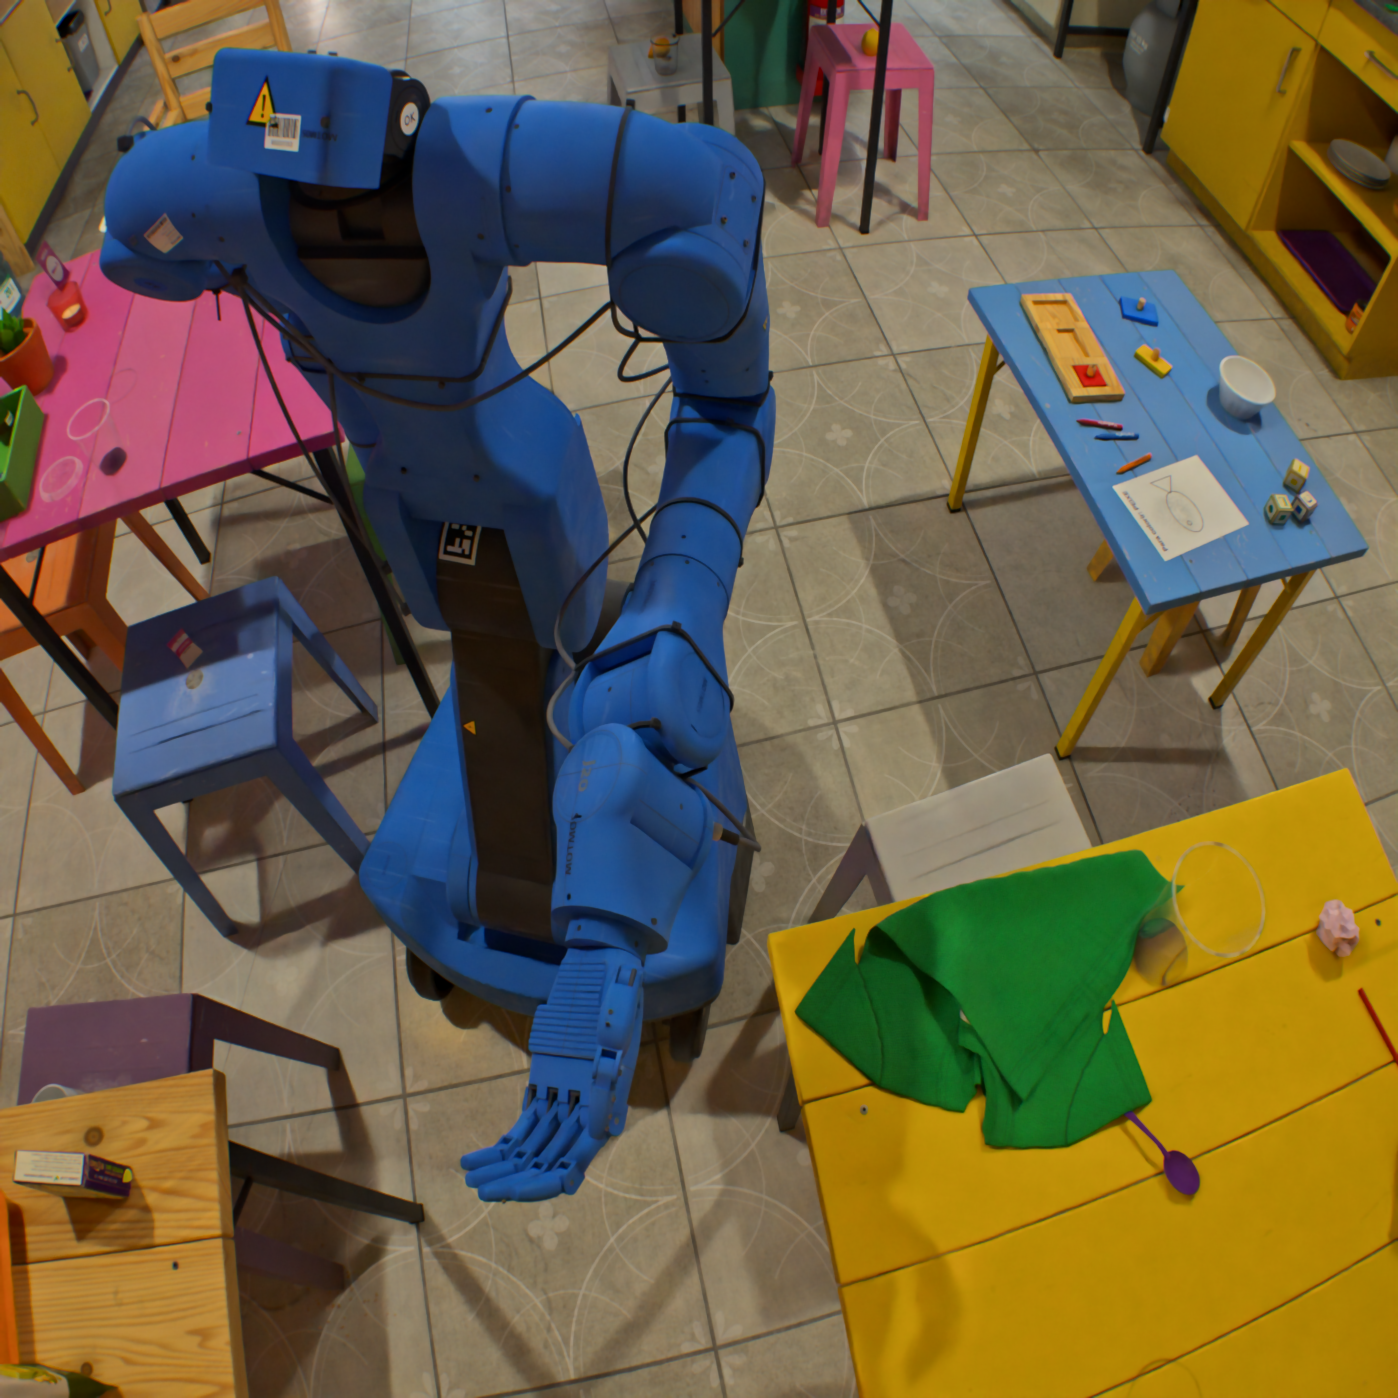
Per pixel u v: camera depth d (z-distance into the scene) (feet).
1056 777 3.957
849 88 7.379
